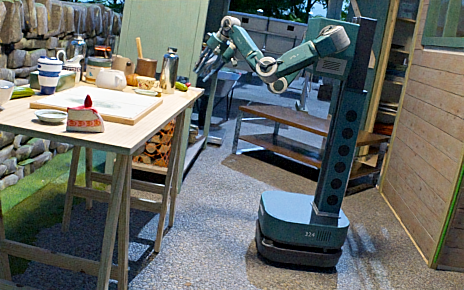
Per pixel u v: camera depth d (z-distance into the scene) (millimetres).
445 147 2671
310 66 2244
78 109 1210
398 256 2672
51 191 2768
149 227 2534
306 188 3686
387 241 2874
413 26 5409
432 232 2632
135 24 2887
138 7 2862
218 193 3248
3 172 2633
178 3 2838
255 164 4122
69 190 2266
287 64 2053
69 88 1844
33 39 2945
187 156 3549
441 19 5358
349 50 2141
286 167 4193
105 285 1357
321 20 2104
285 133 5684
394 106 5279
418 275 2457
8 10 2537
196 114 5924
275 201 2500
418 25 3541
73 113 1209
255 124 5923
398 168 3514
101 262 1350
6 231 2178
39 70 1605
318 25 2127
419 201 2943
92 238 2289
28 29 2797
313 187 3742
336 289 2193
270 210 2358
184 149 3029
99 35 4150
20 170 2842
